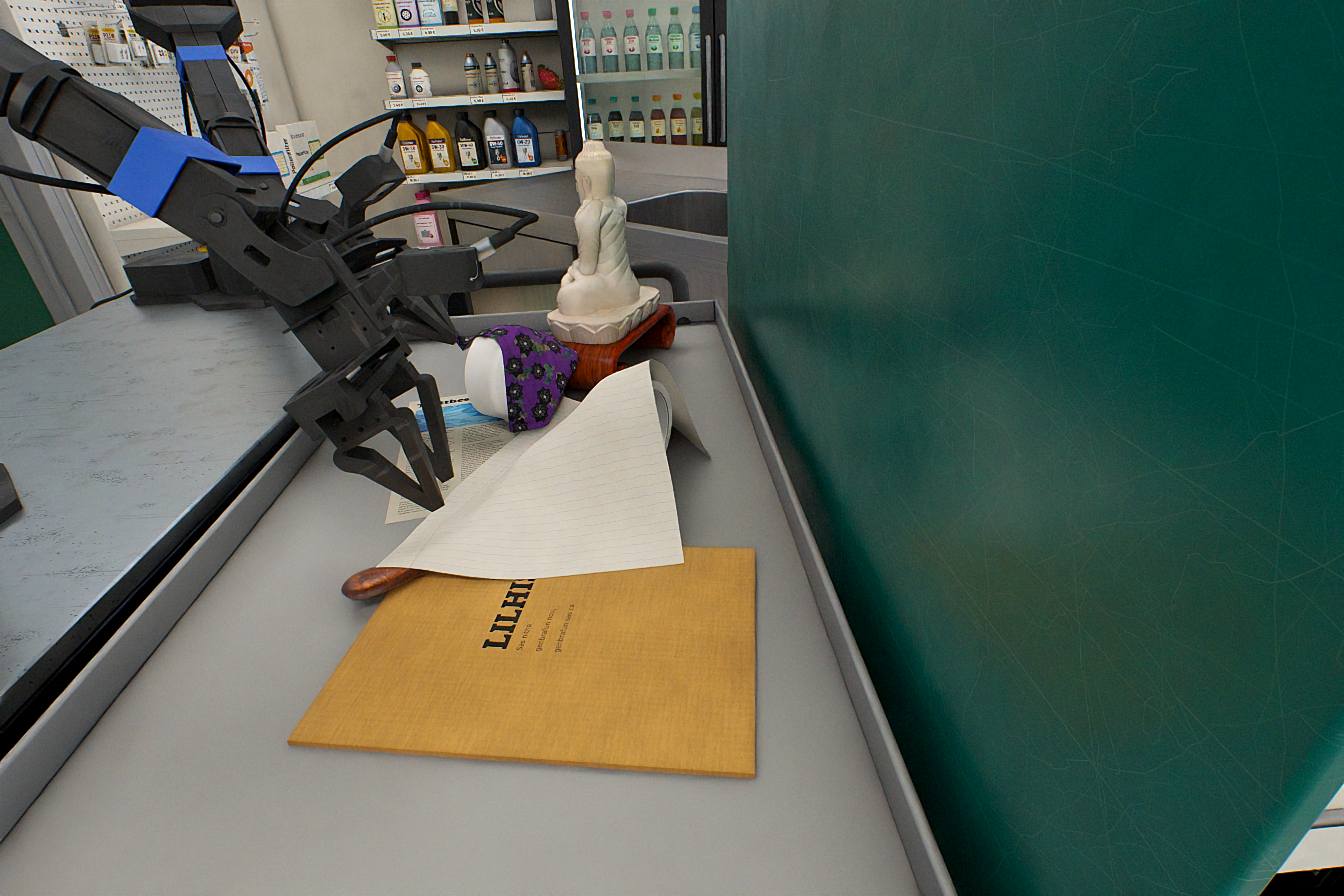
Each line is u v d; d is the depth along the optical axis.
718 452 0.614
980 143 0.231
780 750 0.346
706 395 0.720
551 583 0.461
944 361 0.271
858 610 0.415
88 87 0.358
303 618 0.447
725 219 2.124
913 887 0.286
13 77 0.337
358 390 0.396
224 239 0.378
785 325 0.569
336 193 3.346
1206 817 0.152
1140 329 0.163
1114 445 0.175
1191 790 0.156
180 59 0.672
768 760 0.341
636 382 0.517
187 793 0.339
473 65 2.833
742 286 0.792
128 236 1.902
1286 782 0.132
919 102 0.277
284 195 0.622
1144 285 0.160
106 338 0.862
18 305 2.193
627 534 0.493
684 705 0.368
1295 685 0.128
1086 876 0.199
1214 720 0.148
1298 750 0.129
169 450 0.584
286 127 2.439
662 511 0.499
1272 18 0.123
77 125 0.356
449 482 0.589
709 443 0.629
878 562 0.370
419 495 0.450
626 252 0.734
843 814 0.315
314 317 0.414
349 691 0.387
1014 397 0.221
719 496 0.551
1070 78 0.181
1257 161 0.129
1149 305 0.159
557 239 1.887
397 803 0.330
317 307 0.413
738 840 0.307
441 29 2.758
